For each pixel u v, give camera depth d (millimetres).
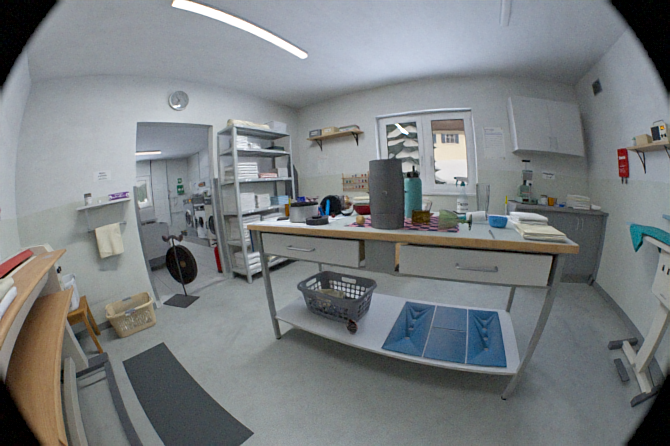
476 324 1143
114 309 1364
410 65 2068
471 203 2524
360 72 2333
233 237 2636
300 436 735
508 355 816
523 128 1700
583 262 1404
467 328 1138
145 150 4019
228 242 2634
